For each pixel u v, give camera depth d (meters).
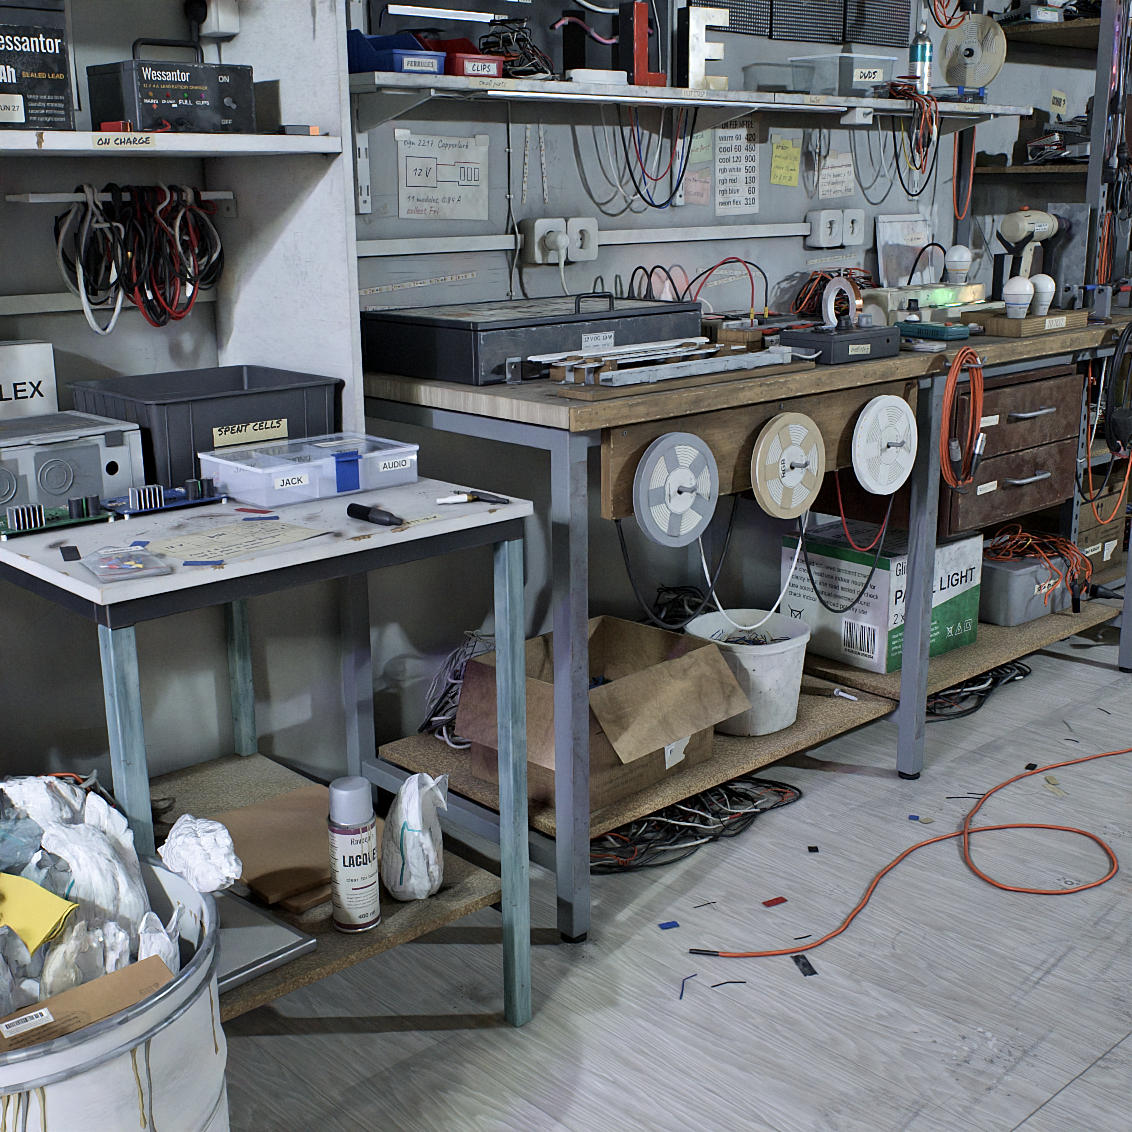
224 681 2.551
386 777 2.650
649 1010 2.143
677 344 2.475
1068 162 3.726
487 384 2.279
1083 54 4.097
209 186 2.337
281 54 2.121
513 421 2.203
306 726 2.691
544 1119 1.895
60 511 1.840
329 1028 2.105
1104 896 2.470
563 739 2.247
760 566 3.538
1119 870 2.562
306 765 2.708
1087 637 3.865
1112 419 3.064
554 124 2.831
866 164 3.530
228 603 2.503
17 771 2.317
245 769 2.511
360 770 2.709
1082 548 3.554
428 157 2.640
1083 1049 2.036
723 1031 2.088
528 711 2.418
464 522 1.841
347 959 1.902
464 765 2.632
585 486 2.153
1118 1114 1.894
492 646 2.976
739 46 3.148
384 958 2.294
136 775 1.597
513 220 2.791
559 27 2.786
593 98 2.587
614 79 2.662
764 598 3.572
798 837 2.703
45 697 2.327
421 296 2.689
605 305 2.576
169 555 1.653
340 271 2.113
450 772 2.601
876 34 3.446
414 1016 2.133
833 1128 1.872
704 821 2.769
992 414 2.835
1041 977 2.221
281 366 2.279
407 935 1.967
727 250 3.243
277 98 2.149
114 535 1.752
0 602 2.247
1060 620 3.462
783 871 2.570
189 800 2.386
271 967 1.863
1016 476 2.943
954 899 2.464
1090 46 4.025
